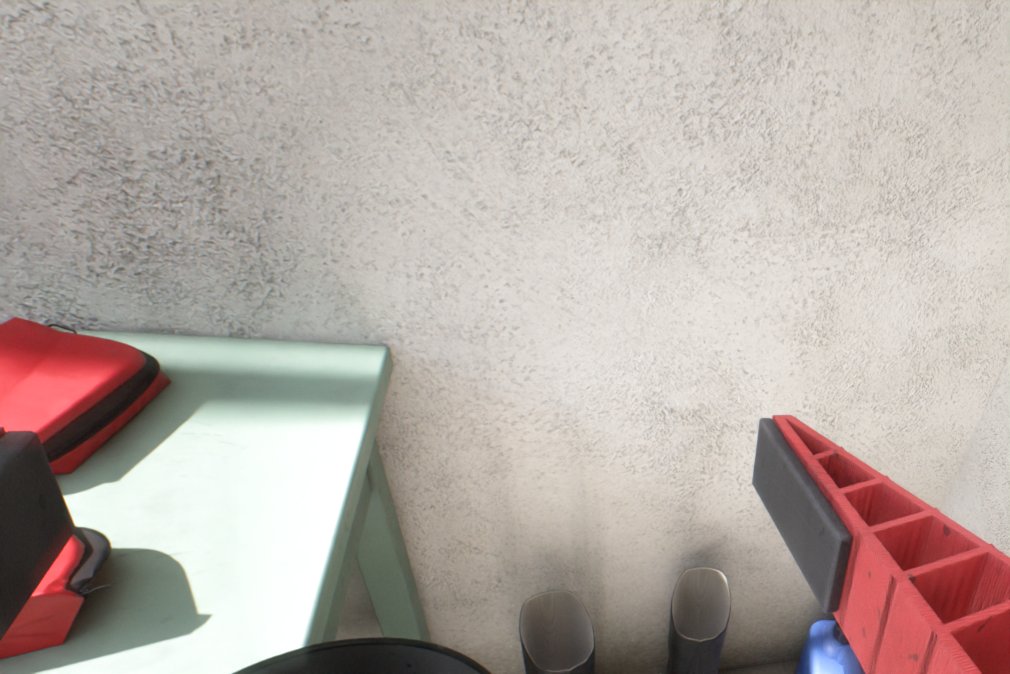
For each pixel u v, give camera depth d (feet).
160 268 2.038
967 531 0.293
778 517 0.333
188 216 1.975
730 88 2.218
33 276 1.951
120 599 1.594
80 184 1.850
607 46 2.032
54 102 1.728
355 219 2.119
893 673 0.257
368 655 0.790
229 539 1.765
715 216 2.487
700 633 3.986
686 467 3.265
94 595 1.583
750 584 4.059
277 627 1.656
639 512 3.362
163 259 2.025
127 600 1.597
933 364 3.343
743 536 3.743
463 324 2.450
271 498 1.876
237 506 1.831
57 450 1.710
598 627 3.860
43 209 1.860
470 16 1.882
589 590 3.626
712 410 3.084
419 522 2.969
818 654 4.099
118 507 1.735
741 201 2.482
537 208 2.270
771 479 0.338
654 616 3.962
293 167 1.979
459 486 2.911
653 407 2.967
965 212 2.823
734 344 2.886
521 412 2.769
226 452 1.928
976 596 0.292
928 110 2.483
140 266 2.018
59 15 1.631
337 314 2.288
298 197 2.032
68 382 1.788
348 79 1.887
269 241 2.083
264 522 1.824
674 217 2.441
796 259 2.713
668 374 2.878
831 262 2.774
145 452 1.856
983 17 2.328
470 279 2.353
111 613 1.568
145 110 1.794
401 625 3.042
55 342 1.846
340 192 2.058
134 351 1.916
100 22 1.661
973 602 0.294
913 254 2.878
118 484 1.774
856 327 3.037
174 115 1.819
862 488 0.306
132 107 1.781
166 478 1.824
